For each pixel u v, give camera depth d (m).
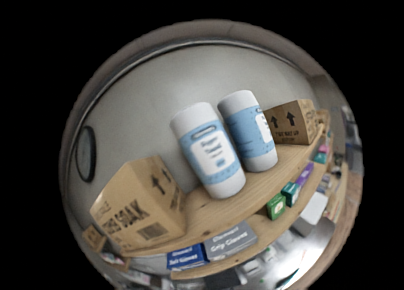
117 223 0.118
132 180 0.116
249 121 0.183
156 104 0.251
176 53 0.173
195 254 0.296
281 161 0.223
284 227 0.271
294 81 0.339
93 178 0.217
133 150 0.271
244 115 0.180
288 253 0.381
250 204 0.163
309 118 0.177
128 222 0.126
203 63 0.230
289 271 0.213
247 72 0.278
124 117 0.224
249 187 0.210
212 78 0.265
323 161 0.407
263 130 0.189
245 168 0.304
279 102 0.355
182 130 0.165
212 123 0.166
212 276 0.395
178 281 0.463
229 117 0.203
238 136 0.220
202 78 0.258
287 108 0.199
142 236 0.140
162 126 0.280
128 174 0.112
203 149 0.173
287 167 0.187
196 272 0.244
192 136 0.165
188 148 0.180
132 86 0.187
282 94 0.347
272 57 0.238
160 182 0.198
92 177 0.209
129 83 0.173
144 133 0.268
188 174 0.342
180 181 0.341
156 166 0.220
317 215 0.322
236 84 0.291
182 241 0.148
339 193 0.327
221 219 0.165
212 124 0.166
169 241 0.156
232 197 0.210
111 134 0.221
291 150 0.237
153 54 0.120
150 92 0.228
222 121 0.323
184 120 0.154
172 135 0.297
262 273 0.350
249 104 0.168
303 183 0.359
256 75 0.289
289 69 0.293
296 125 0.207
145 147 0.282
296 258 0.280
